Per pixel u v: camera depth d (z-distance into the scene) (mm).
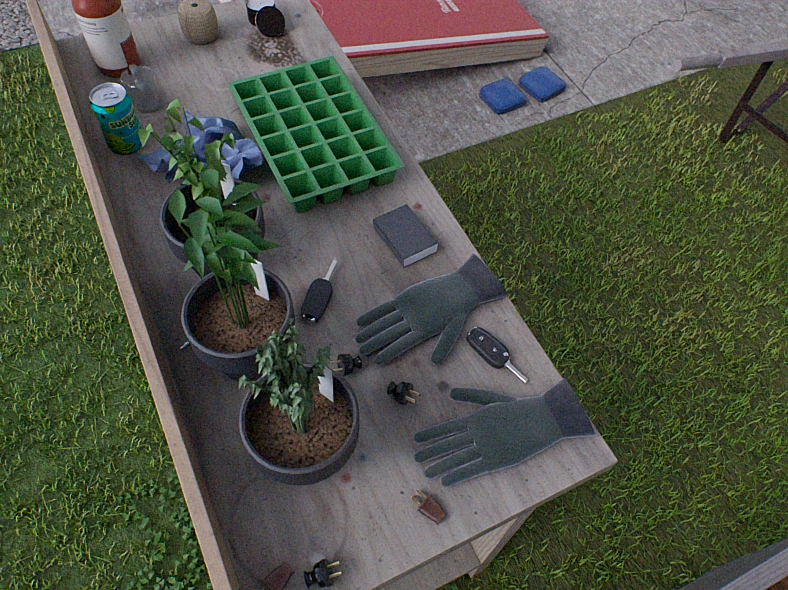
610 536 1757
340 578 846
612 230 2330
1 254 2129
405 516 893
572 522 1771
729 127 2534
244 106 1232
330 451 840
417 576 1508
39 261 2108
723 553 1751
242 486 902
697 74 2823
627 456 1880
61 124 2441
